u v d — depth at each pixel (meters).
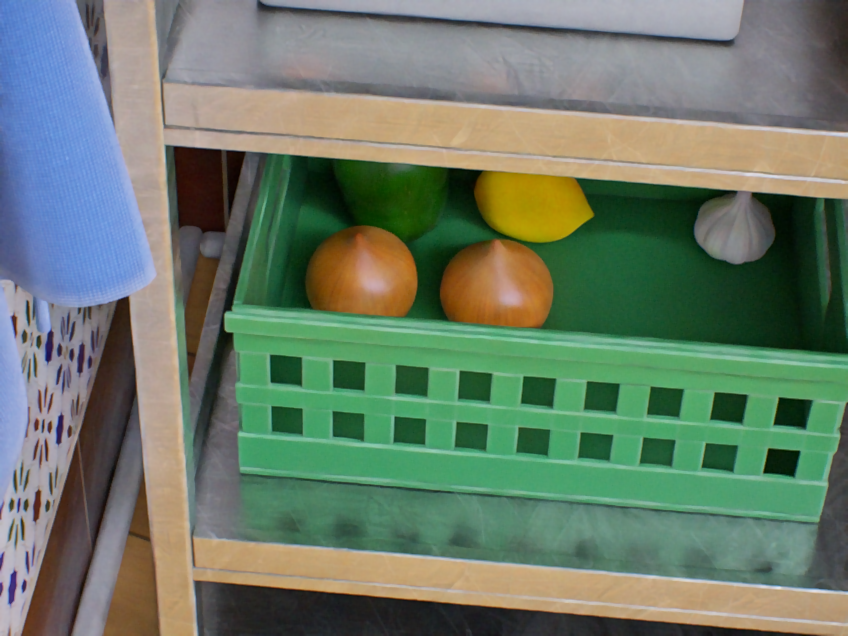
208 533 1.218
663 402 1.341
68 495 1.383
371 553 1.212
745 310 1.408
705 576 1.206
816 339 1.312
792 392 1.202
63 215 0.778
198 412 1.291
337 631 1.357
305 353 1.215
